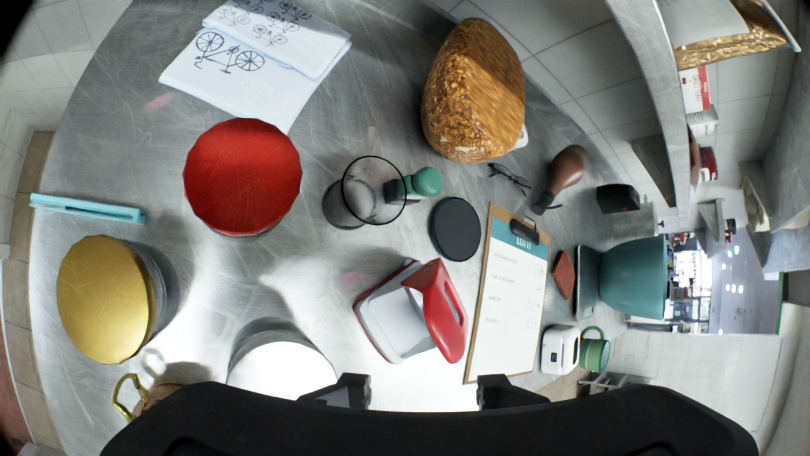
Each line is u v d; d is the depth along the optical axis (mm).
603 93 502
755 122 310
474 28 283
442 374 376
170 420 50
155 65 160
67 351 94
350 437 65
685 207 414
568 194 679
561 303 615
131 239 162
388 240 336
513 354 475
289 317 259
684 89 262
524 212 526
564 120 620
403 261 347
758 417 961
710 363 1847
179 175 195
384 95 343
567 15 316
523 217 494
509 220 485
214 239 217
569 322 647
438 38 405
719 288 6477
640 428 53
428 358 362
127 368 144
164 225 186
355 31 316
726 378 1590
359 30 320
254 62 231
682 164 255
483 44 291
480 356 419
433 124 302
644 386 74
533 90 524
